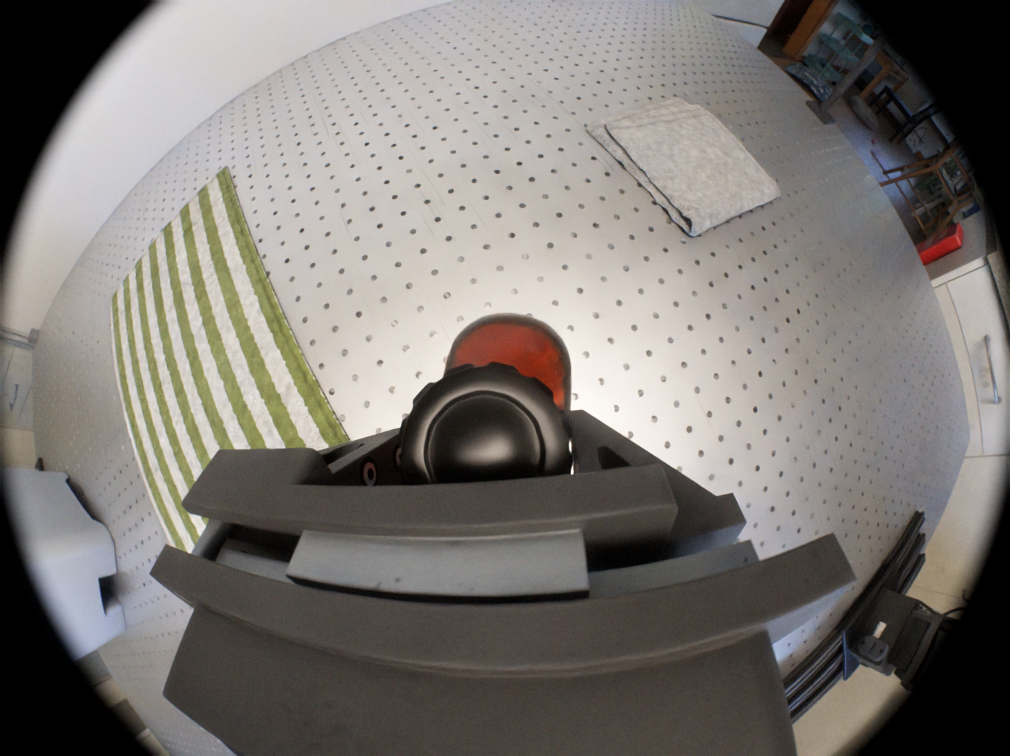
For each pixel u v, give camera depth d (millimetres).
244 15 216
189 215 303
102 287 297
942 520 378
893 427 266
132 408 265
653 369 277
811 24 973
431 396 60
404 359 277
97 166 225
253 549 51
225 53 257
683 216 291
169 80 223
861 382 275
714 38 379
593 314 290
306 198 304
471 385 60
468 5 375
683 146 298
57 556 125
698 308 285
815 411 271
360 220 298
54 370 276
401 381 275
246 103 342
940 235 353
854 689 383
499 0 379
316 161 312
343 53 353
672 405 272
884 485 255
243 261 290
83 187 225
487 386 60
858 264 301
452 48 346
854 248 304
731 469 263
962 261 246
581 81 333
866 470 259
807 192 315
